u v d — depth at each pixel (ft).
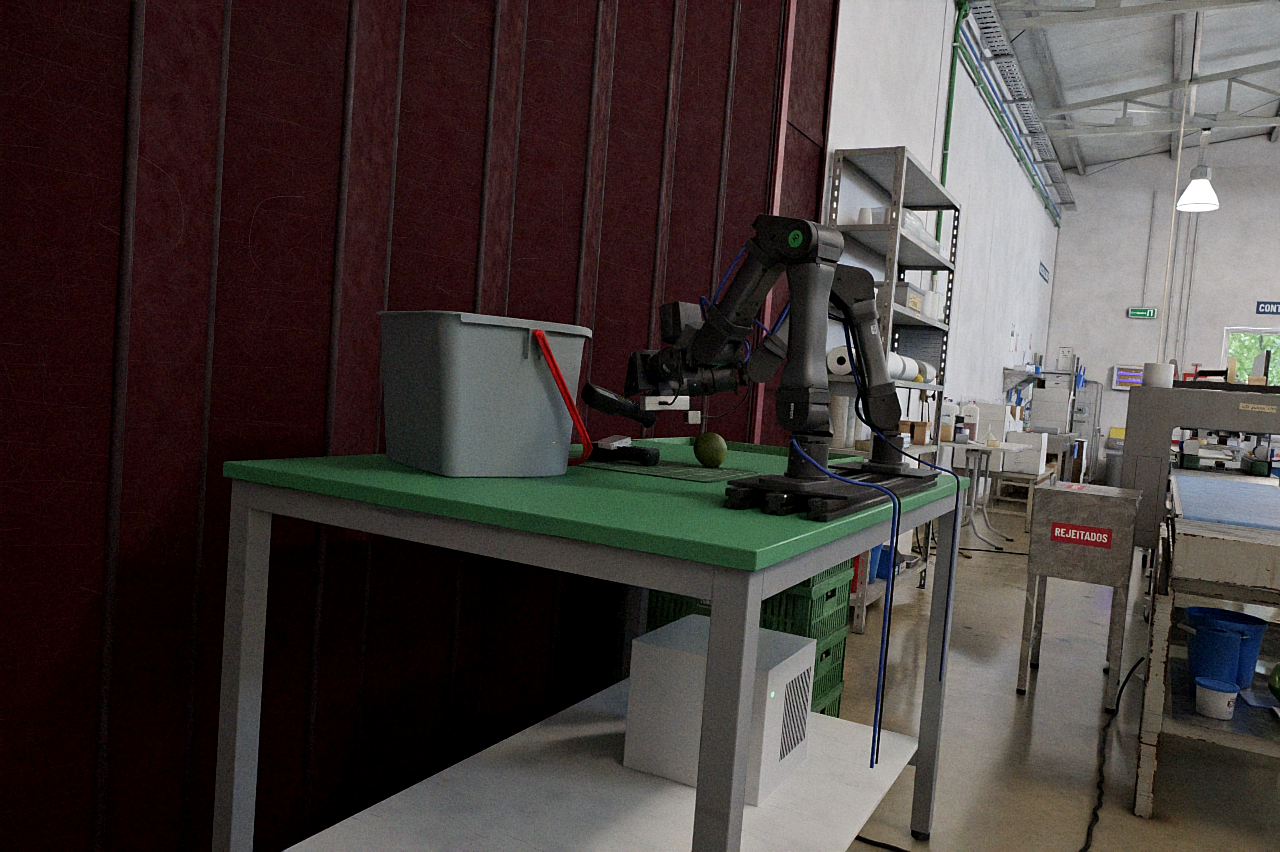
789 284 4.801
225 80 5.602
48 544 4.793
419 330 5.027
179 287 5.359
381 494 4.322
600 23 8.507
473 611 7.992
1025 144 33.559
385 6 6.518
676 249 10.720
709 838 3.570
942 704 7.523
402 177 6.922
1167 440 12.357
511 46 7.730
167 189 5.181
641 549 3.665
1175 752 9.955
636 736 6.631
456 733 7.793
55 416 4.763
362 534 6.874
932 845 7.466
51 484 4.778
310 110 5.942
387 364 5.405
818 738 7.499
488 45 7.262
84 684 4.951
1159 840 7.861
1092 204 43.914
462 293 7.309
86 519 4.889
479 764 6.524
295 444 6.067
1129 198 43.159
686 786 6.427
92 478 4.890
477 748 8.386
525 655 8.621
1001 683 11.937
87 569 4.912
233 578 4.869
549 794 6.146
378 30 6.439
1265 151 40.594
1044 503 11.372
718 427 12.122
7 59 4.510
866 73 15.179
